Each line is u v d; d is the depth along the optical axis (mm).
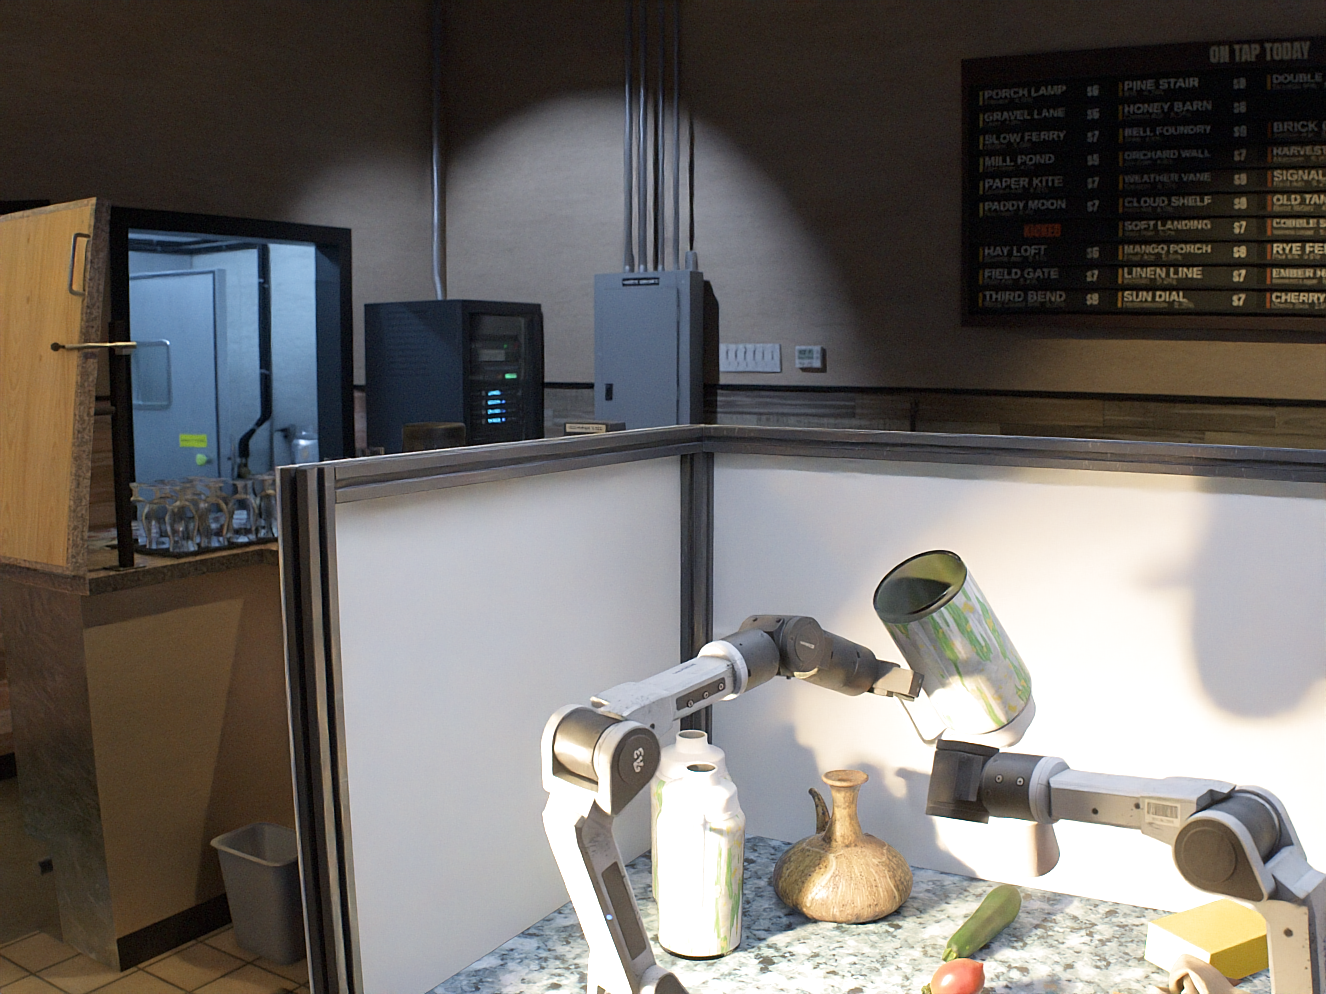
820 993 1463
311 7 5413
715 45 5465
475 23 6138
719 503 1947
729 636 1187
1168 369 4634
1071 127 4685
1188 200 4483
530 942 1602
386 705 1374
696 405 5604
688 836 1523
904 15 4999
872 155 5152
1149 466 1570
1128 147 4578
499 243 6208
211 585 3174
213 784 3209
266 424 7241
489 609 1530
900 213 5121
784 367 5481
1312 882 834
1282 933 831
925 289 5106
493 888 1570
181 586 3088
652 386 5603
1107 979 1468
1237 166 4359
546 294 6094
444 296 6409
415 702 1417
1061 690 1703
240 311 7261
